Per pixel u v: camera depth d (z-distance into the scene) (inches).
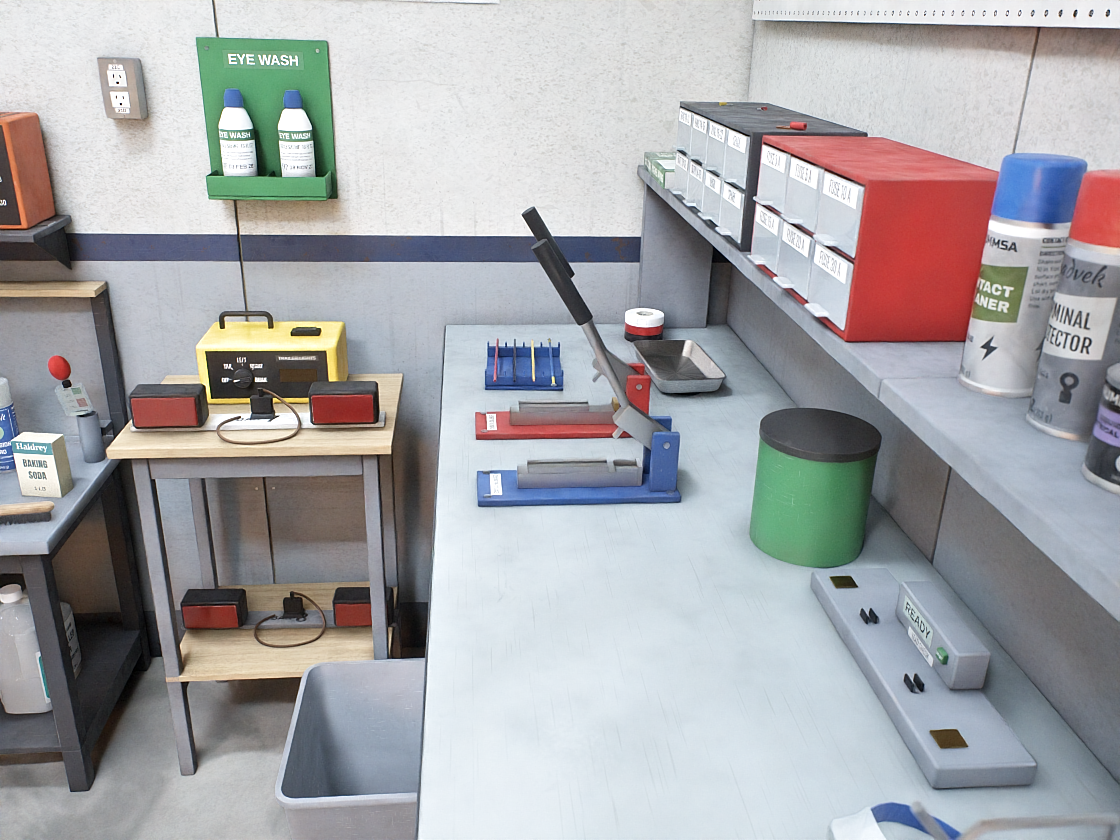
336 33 78.42
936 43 49.99
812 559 50.02
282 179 78.71
